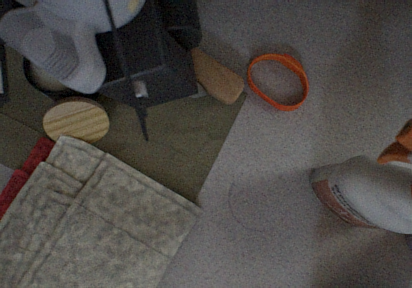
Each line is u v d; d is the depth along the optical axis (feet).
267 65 1.564
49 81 1.328
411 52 1.587
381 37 1.596
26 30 0.853
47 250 1.324
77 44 0.808
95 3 0.767
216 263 1.428
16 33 0.861
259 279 1.421
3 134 1.489
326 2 1.617
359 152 1.511
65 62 0.807
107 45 0.917
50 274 1.311
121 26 0.912
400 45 1.592
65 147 1.428
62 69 0.806
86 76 0.800
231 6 1.604
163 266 1.336
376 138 1.522
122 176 1.421
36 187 1.400
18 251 1.333
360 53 1.582
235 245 1.440
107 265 1.306
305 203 1.472
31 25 0.855
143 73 0.880
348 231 1.458
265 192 1.476
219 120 1.517
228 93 1.419
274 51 1.575
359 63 1.574
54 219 1.353
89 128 1.414
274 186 1.481
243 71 1.557
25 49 0.846
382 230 1.462
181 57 1.009
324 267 1.434
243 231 1.449
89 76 0.803
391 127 1.531
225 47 1.573
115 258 1.308
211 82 1.425
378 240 1.455
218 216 1.457
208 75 1.429
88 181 1.402
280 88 1.548
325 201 1.375
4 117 1.500
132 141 1.495
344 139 1.519
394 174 0.985
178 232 1.376
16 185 1.433
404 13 1.617
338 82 1.558
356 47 1.586
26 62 1.315
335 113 1.536
